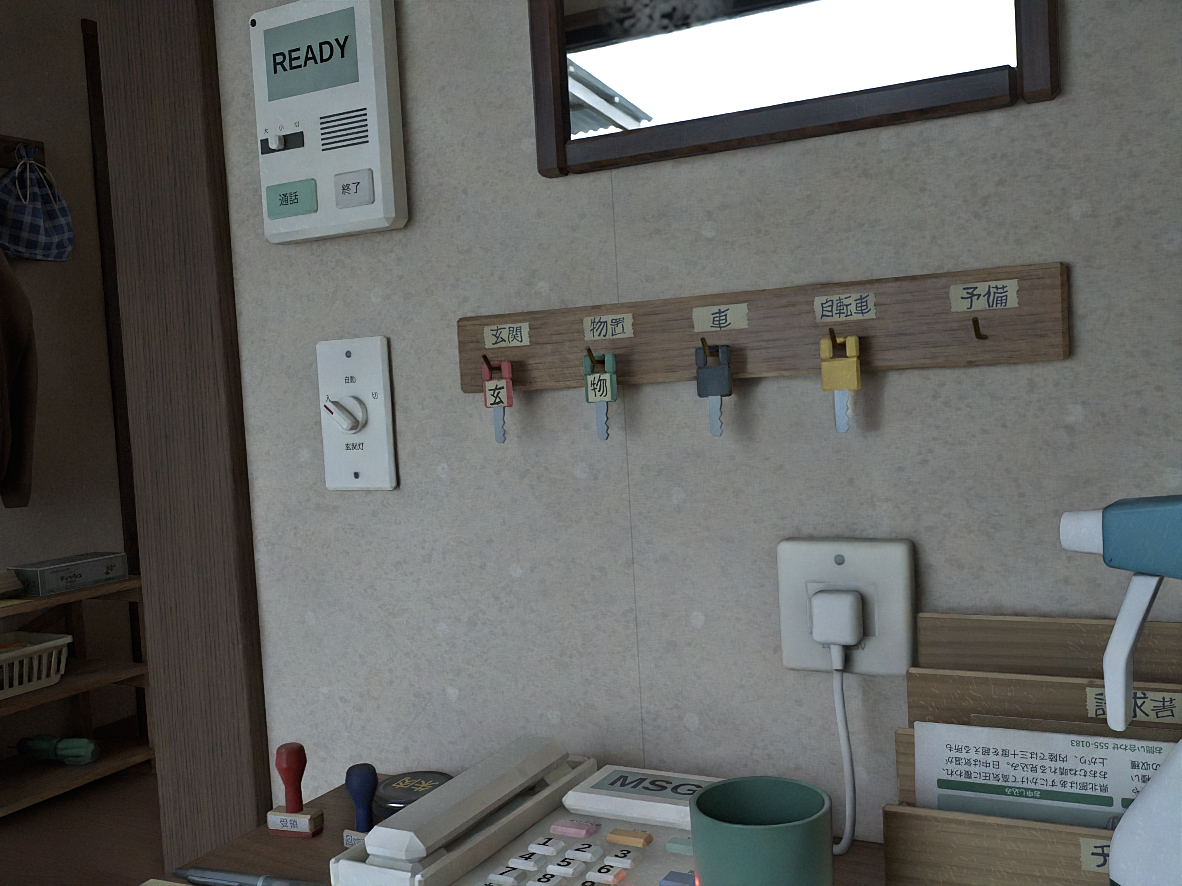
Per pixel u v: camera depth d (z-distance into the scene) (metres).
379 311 0.895
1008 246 0.675
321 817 0.791
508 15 0.821
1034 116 0.663
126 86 0.979
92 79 2.897
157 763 1.025
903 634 0.698
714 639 0.782
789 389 0.744
